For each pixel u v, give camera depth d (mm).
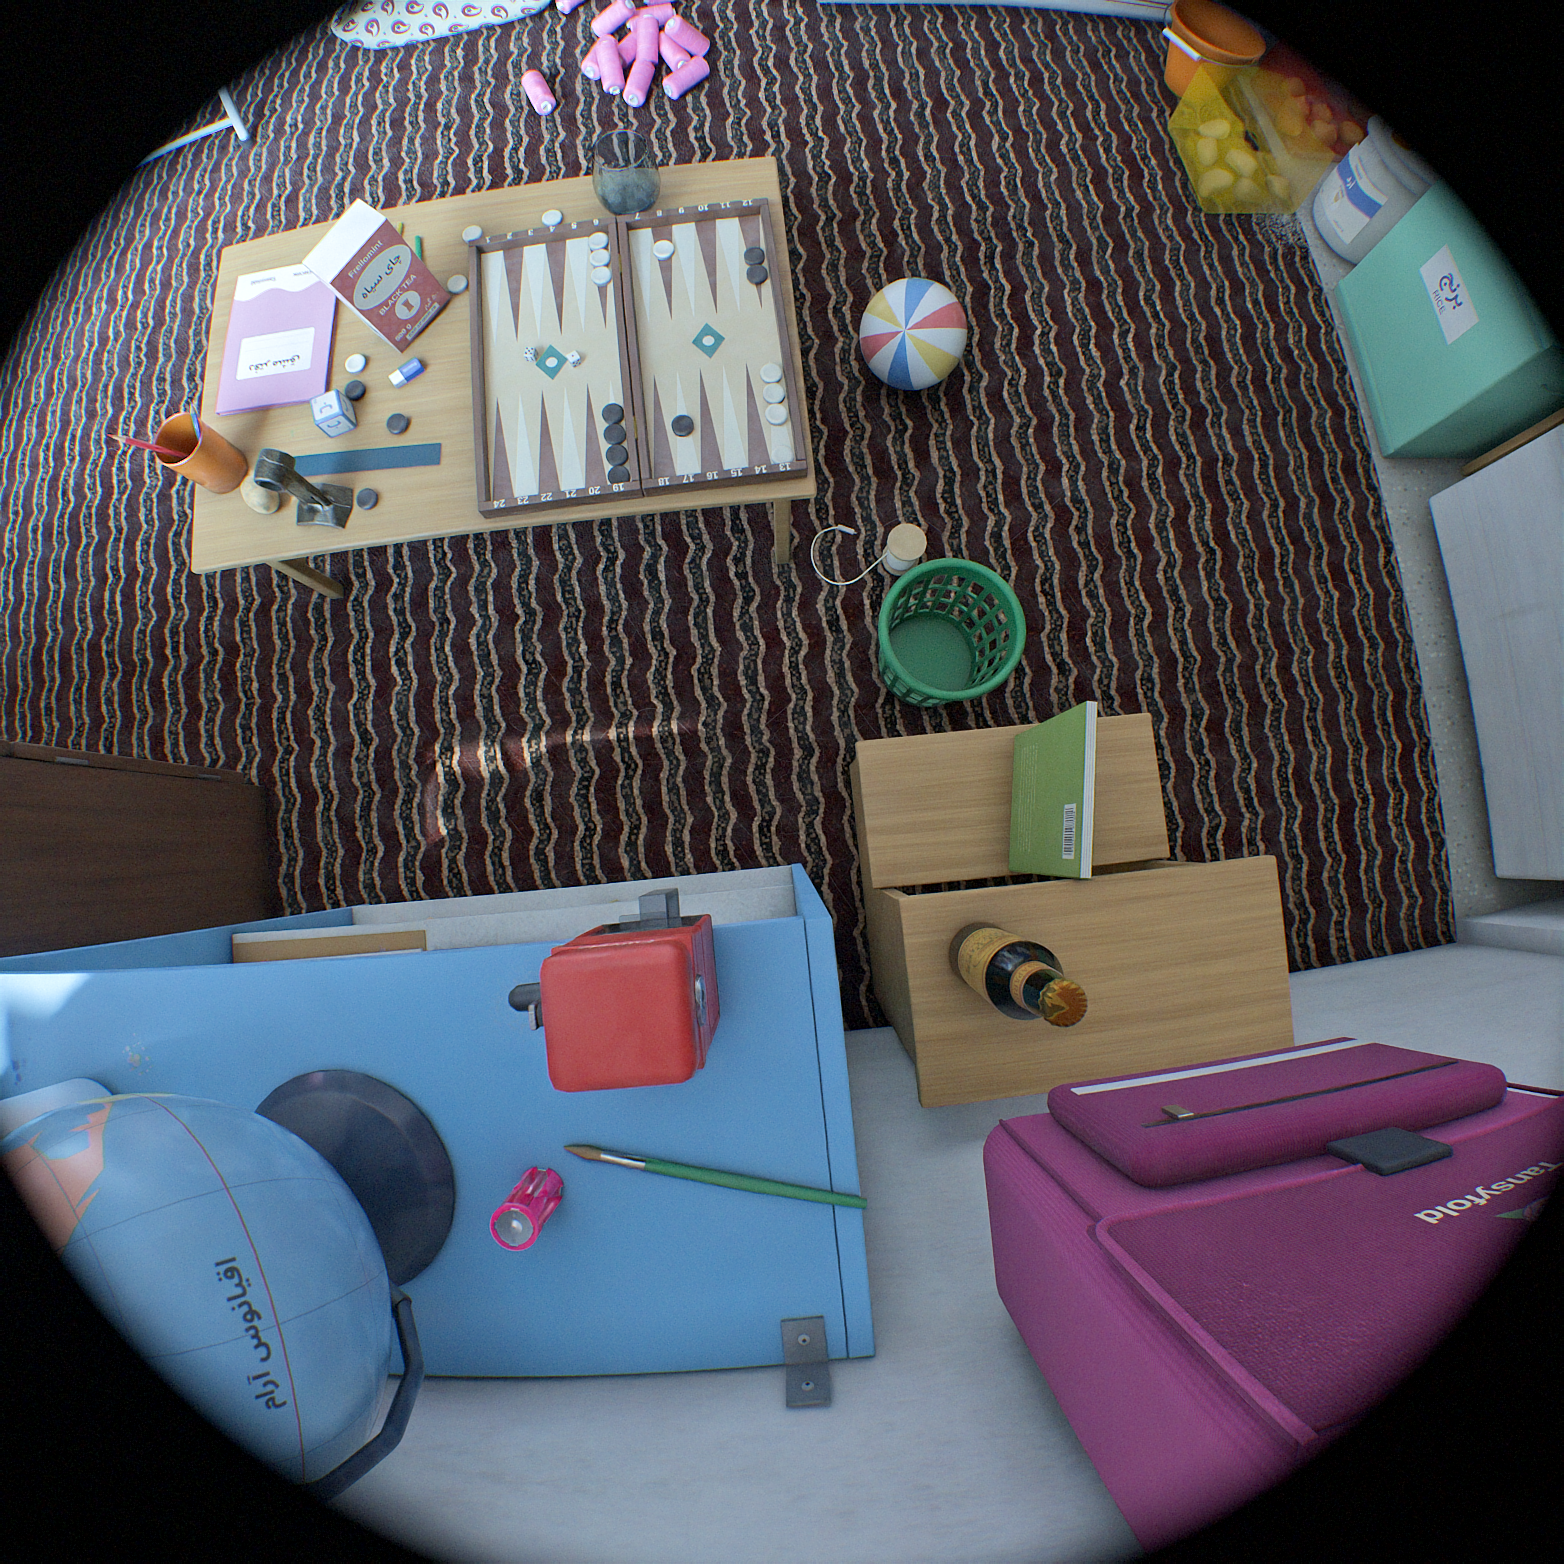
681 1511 302
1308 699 1203
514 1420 370
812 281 1274
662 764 1192
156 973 426
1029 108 1316
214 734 1197
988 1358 396
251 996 425
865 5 1343
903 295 1090
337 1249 264
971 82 1322
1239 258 1285
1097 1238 258
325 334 937
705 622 1214
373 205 1295
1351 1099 313
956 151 1304
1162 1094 372
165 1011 424
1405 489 1241
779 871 1121
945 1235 541
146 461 1246
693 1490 316
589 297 941
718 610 1216
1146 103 1321
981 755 952
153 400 1258
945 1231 546
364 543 919
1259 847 1180
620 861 1177
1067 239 1285
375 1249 294
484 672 1206
